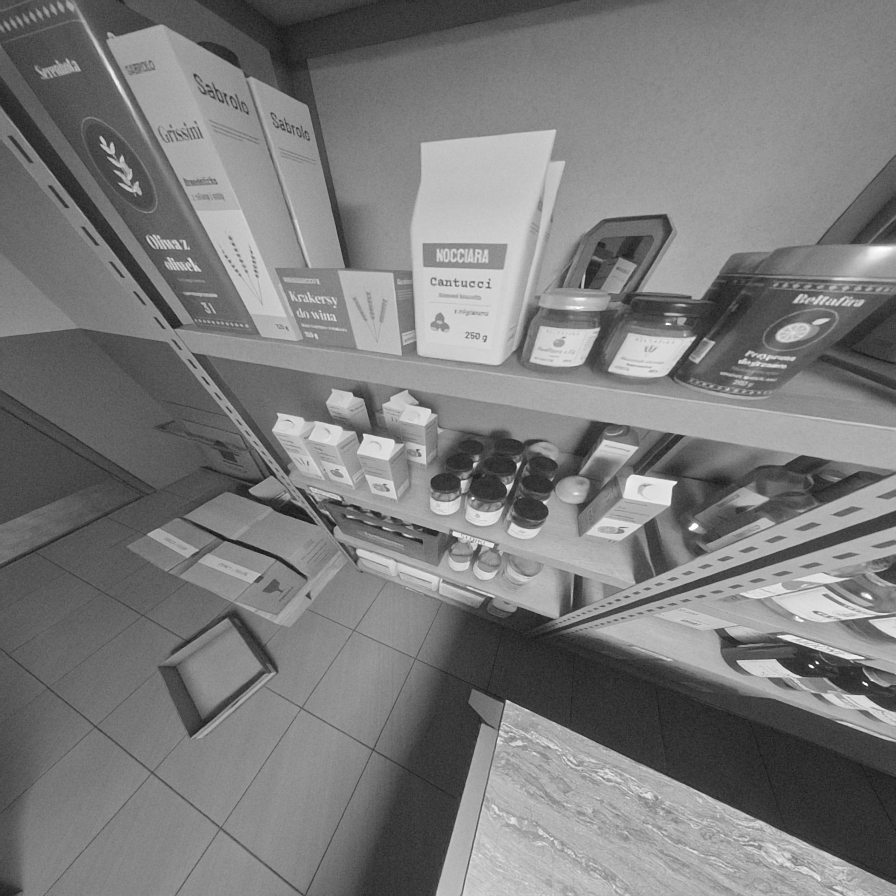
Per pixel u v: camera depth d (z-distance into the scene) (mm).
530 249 222
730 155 357
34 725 908
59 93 232
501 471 565
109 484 1608
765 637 665
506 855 363
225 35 431
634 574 504
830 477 460
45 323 1218
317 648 1109
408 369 300
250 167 249
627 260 400
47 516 1432
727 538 475
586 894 342
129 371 1476
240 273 306
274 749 878
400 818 775
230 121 227
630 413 250
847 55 288
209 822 761
